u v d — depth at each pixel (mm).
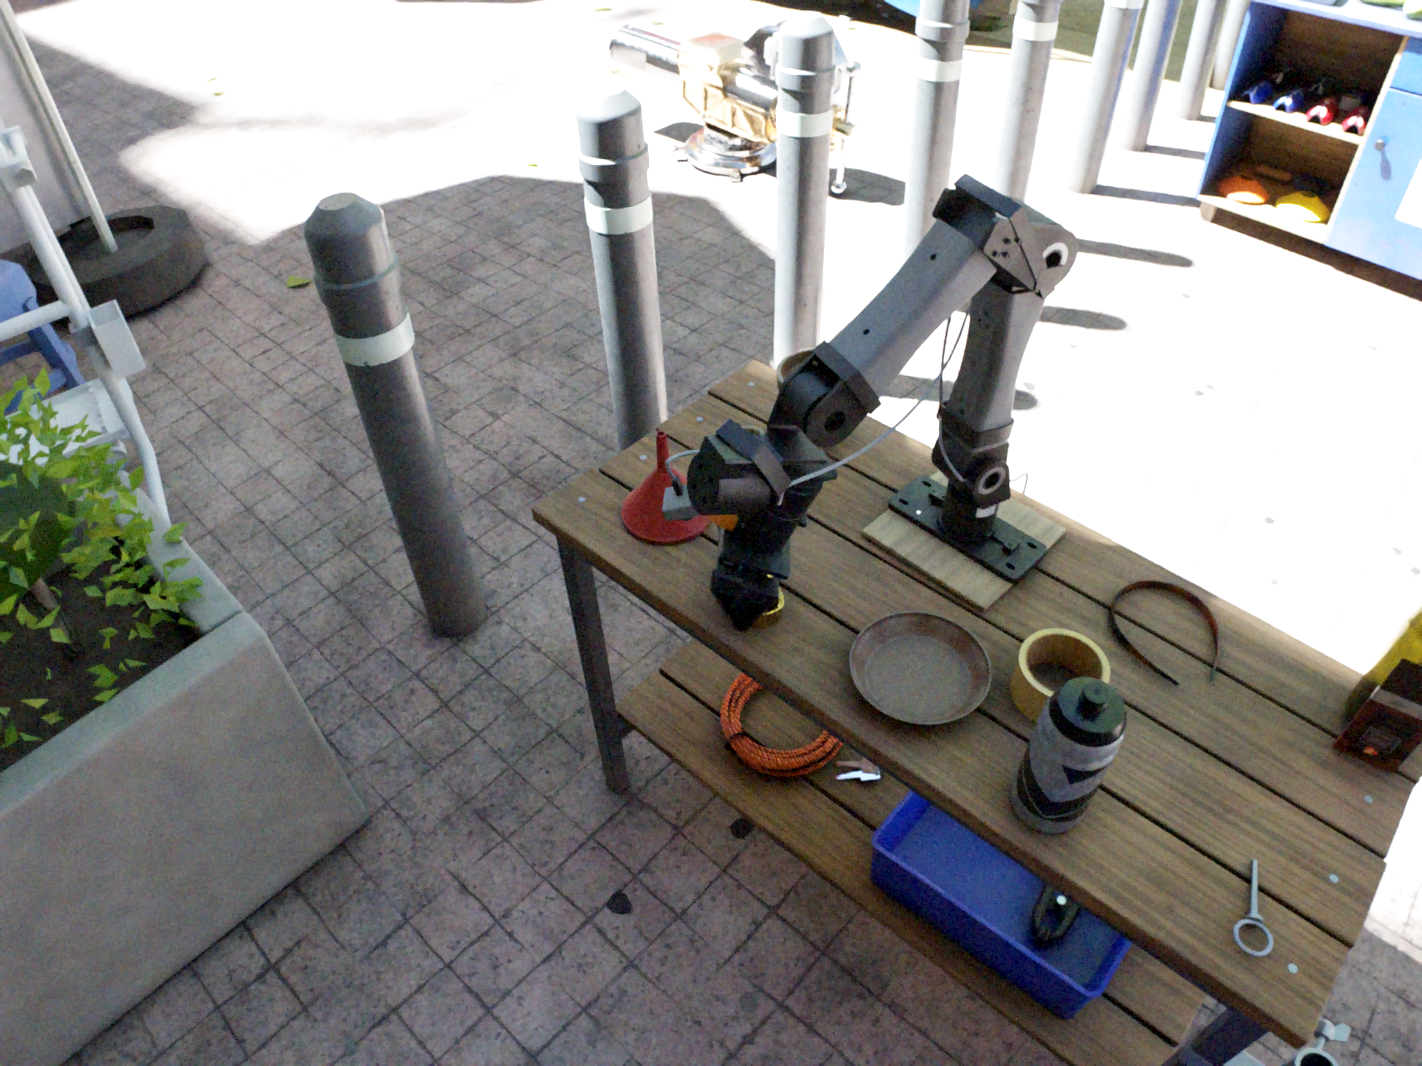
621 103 1555
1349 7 2519
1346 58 2897
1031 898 1288
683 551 1138
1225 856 830
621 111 1554
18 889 1120
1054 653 987
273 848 1459
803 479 902
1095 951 1228
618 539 1156
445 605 1846
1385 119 2540
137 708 1165
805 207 2130
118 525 1426
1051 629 970
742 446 868
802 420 869
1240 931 779
